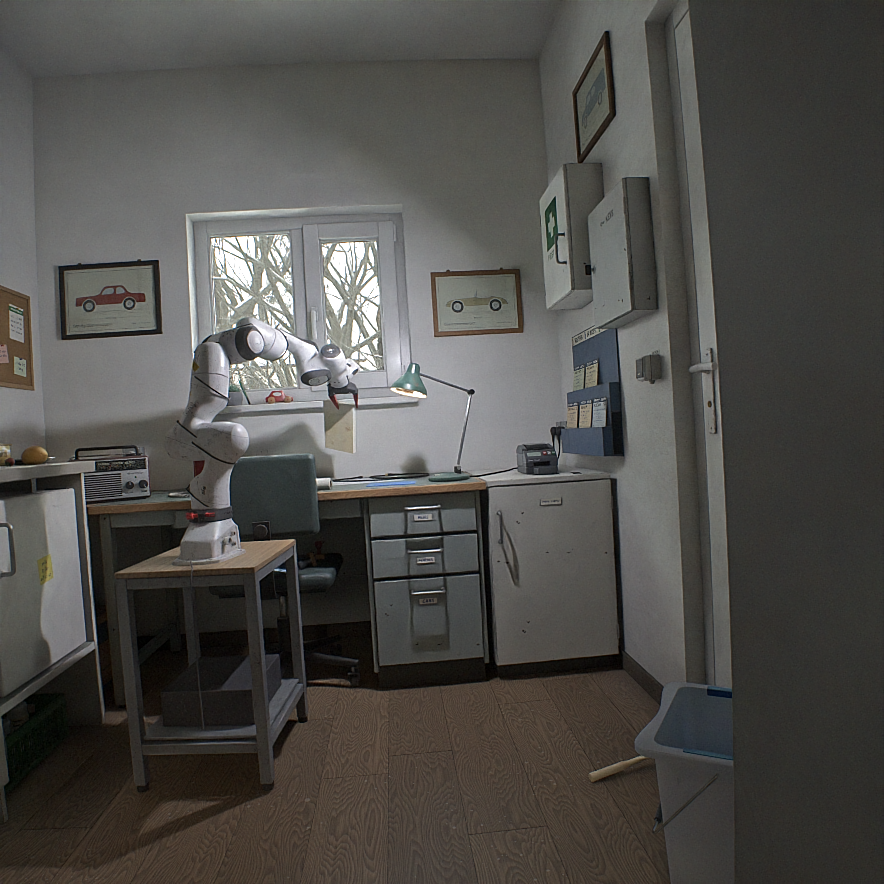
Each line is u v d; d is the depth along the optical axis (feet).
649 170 6.063
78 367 9.227
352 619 9.562
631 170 6.499
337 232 9.777
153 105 9.272
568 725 6.258
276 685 6.325
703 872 3.534
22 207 8.824
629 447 7.104
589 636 7.542
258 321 6.660
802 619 0.516
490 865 4.235
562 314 9.460
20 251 8.745
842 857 0.469
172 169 9.304
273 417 9.450
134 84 9.247
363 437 9.553
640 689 6.989
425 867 4.255
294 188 9.444
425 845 4.500
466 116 9.629
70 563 6.410
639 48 6.039
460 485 7.358
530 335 9.730
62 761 5.963
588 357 8.303
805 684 0.514
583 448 8.003
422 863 4.299
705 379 5.636
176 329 9.332
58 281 9.193
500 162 9.674
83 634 6.563
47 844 4.624
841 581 0.466
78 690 6.773
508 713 6.624
